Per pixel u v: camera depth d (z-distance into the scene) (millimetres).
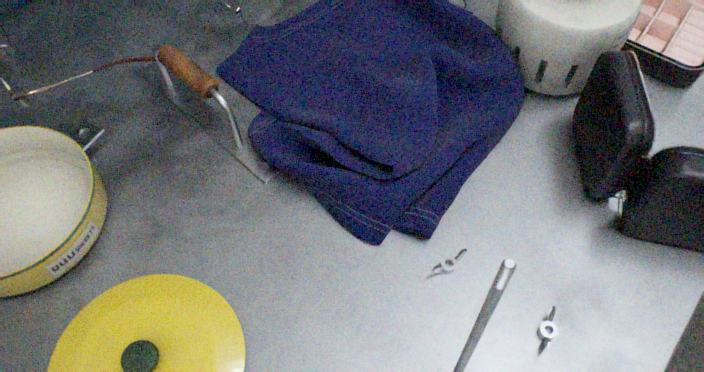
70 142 511
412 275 487
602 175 487
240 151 544
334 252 497
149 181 531
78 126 527
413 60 565
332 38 607
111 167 539
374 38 614
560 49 517
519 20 522
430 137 517
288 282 483
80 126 527
